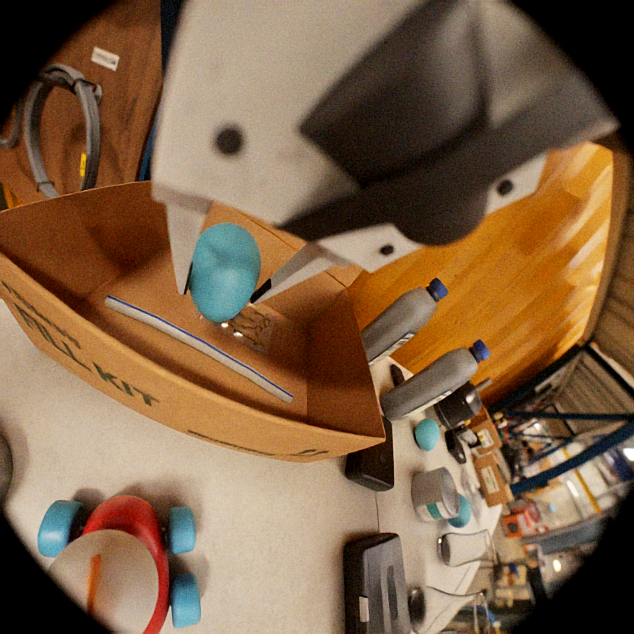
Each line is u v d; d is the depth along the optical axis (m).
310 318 0.321
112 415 0.085
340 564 0.100
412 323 0.274
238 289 0.111
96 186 0.221
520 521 1.531
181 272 0.081
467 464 0.440
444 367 0.259
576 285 0.394
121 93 0.125
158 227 0.185
